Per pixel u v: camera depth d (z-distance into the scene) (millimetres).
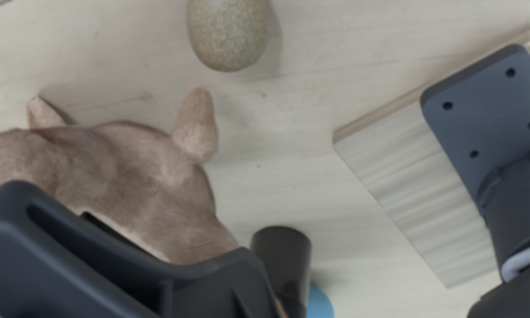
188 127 186
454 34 227
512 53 203
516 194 228
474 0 212
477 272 332
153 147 185
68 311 59
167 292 82
